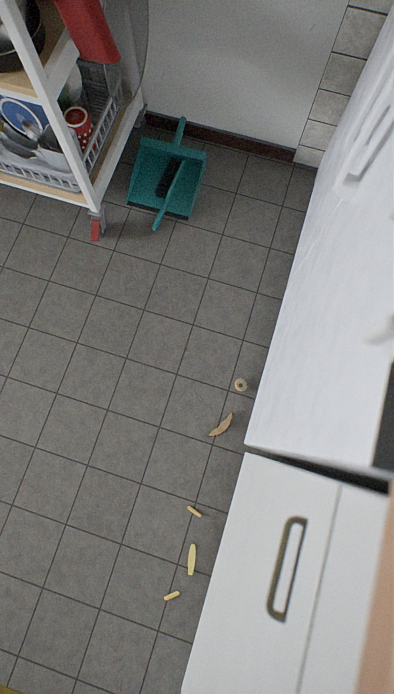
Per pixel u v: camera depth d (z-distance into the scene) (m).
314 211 0.956
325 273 0.603
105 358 1.121
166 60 1.069
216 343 1.130
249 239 1.211
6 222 1.231
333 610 0.276
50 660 0.938
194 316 1.150
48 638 0.950
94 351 1.126
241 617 0.517
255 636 0.433
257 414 0.873
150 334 1.137
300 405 0.507
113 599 0.969
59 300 1.165
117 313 1.154
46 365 1.117
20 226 1.227
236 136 1.241
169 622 0.956
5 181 1.127
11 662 0.938
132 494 1.030
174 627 0.954
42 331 1.142
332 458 0.340
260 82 1.043
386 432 0.248
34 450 1.059
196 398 1.091
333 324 0.467
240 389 1.092
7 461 1.052
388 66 0.456
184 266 1.190
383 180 0.441
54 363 1.118
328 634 0.273
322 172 1.035
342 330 0.423
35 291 1.173
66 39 0.753
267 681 0.357
